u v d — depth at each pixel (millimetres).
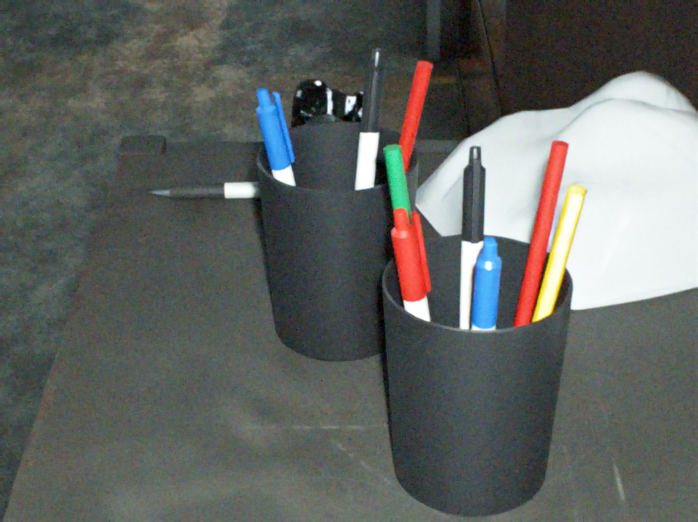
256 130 4172
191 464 676
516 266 653
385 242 716
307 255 714
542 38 2203
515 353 592
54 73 4559
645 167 802
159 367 747
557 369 619
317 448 686
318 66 4585
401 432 638
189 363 749
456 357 592
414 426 626
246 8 5051
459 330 584
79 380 737
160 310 795
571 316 785
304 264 719
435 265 655
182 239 864
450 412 609
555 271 592
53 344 3205
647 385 728
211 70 4566
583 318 783
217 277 825
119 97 4389
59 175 3933
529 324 587
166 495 657
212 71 4559
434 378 603
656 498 651
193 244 859
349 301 727
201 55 4676
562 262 590
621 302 794
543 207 621
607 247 783
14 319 3297
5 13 5034
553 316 593
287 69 4566
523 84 2470
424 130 4159
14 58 4672
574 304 787
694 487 658
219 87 4447
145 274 829
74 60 4651
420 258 594
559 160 611
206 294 809
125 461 679
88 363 750
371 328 741
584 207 781
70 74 4550
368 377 737
